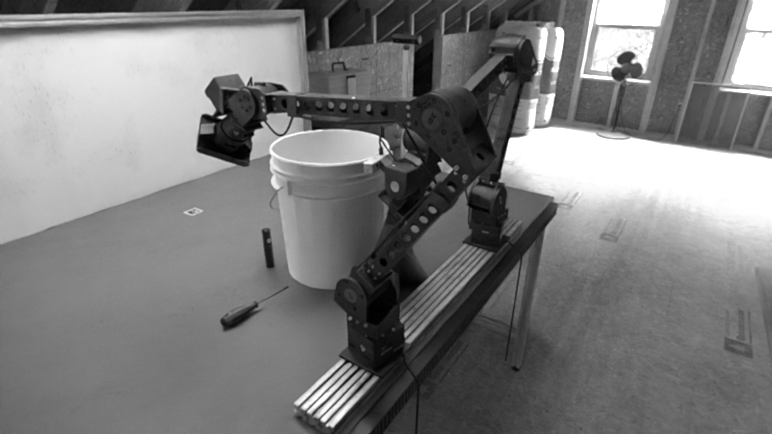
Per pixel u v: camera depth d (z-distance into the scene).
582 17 5.937
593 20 5.838
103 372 0.937
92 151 1.561
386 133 3.251
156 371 0.941
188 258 1.345
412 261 1.190
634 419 1.915
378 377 0.894
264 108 0.836
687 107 5.487
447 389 2.048
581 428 1.871
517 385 2.075
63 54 1.422
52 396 0.880
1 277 1.243
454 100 0.634
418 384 0.889
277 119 2.226
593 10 5.754
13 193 1.400
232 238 1.458
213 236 1.469
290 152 1.267
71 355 0.980
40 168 1.447
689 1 5.279
